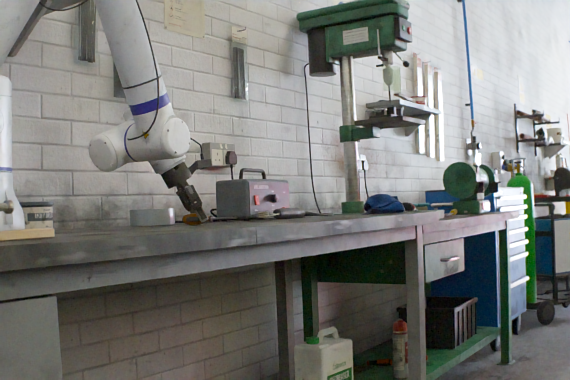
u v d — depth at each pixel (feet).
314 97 10.395
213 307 8.204
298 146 9.953
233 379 8.440
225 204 7.342
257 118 9.146
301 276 9.386
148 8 7.499
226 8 8.688
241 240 4.824
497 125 18.518
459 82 16.022
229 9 8.740
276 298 8.860
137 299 7.173
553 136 22.938
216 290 8.269
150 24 7.520
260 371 8.917
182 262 4.546
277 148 9.504
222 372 8.271
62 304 6.339
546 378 10.591
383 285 12.051
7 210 2.848
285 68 9.769
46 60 6.304
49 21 6.338
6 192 3.839
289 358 8.768
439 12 15.213
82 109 6.670
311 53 9.881
